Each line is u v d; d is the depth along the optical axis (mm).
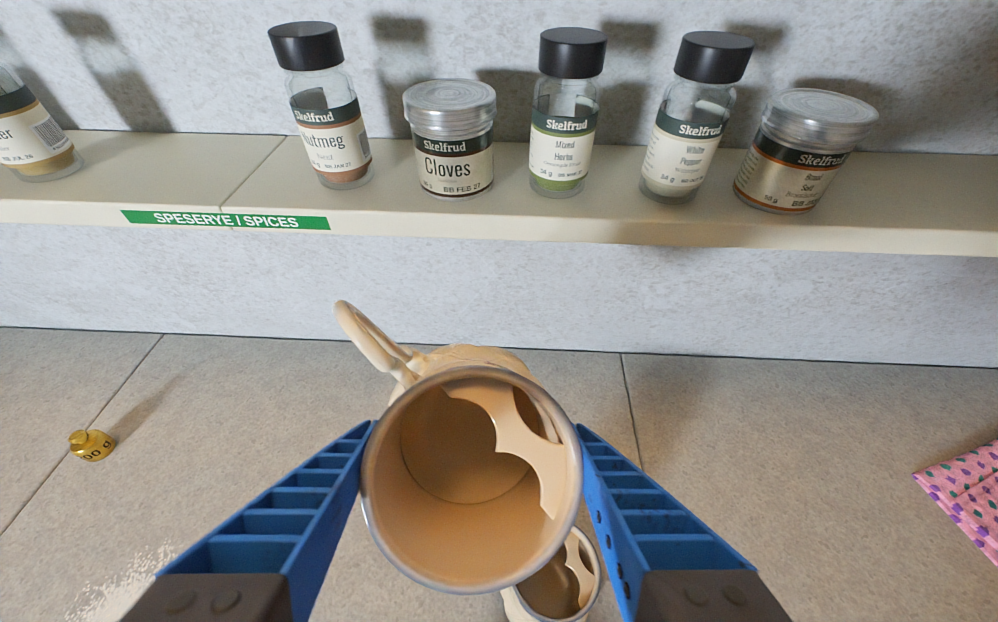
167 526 427
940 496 447
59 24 316
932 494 451
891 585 395
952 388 551
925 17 287
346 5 298
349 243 466
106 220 303
